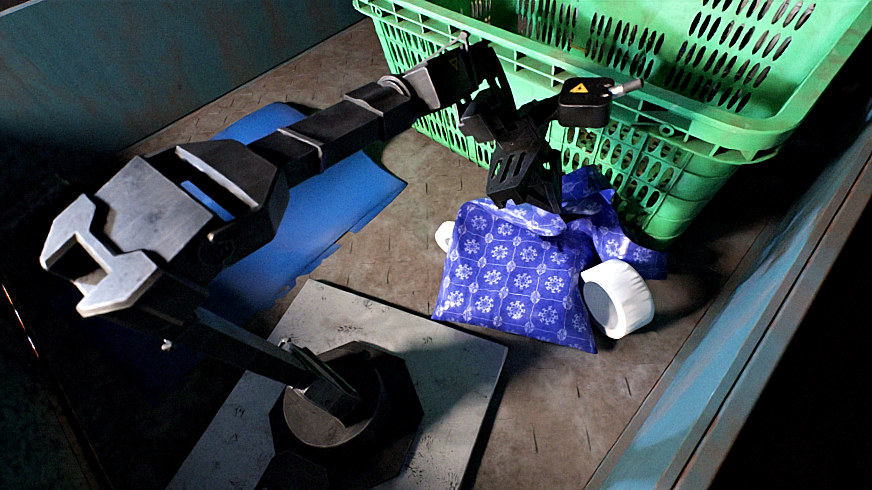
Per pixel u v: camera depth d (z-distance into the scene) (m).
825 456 1.175
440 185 0.904
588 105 0.404
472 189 0.890
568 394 0.635
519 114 0.460
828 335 1.368
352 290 0.770
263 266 0.809
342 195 0.896
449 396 0.631
